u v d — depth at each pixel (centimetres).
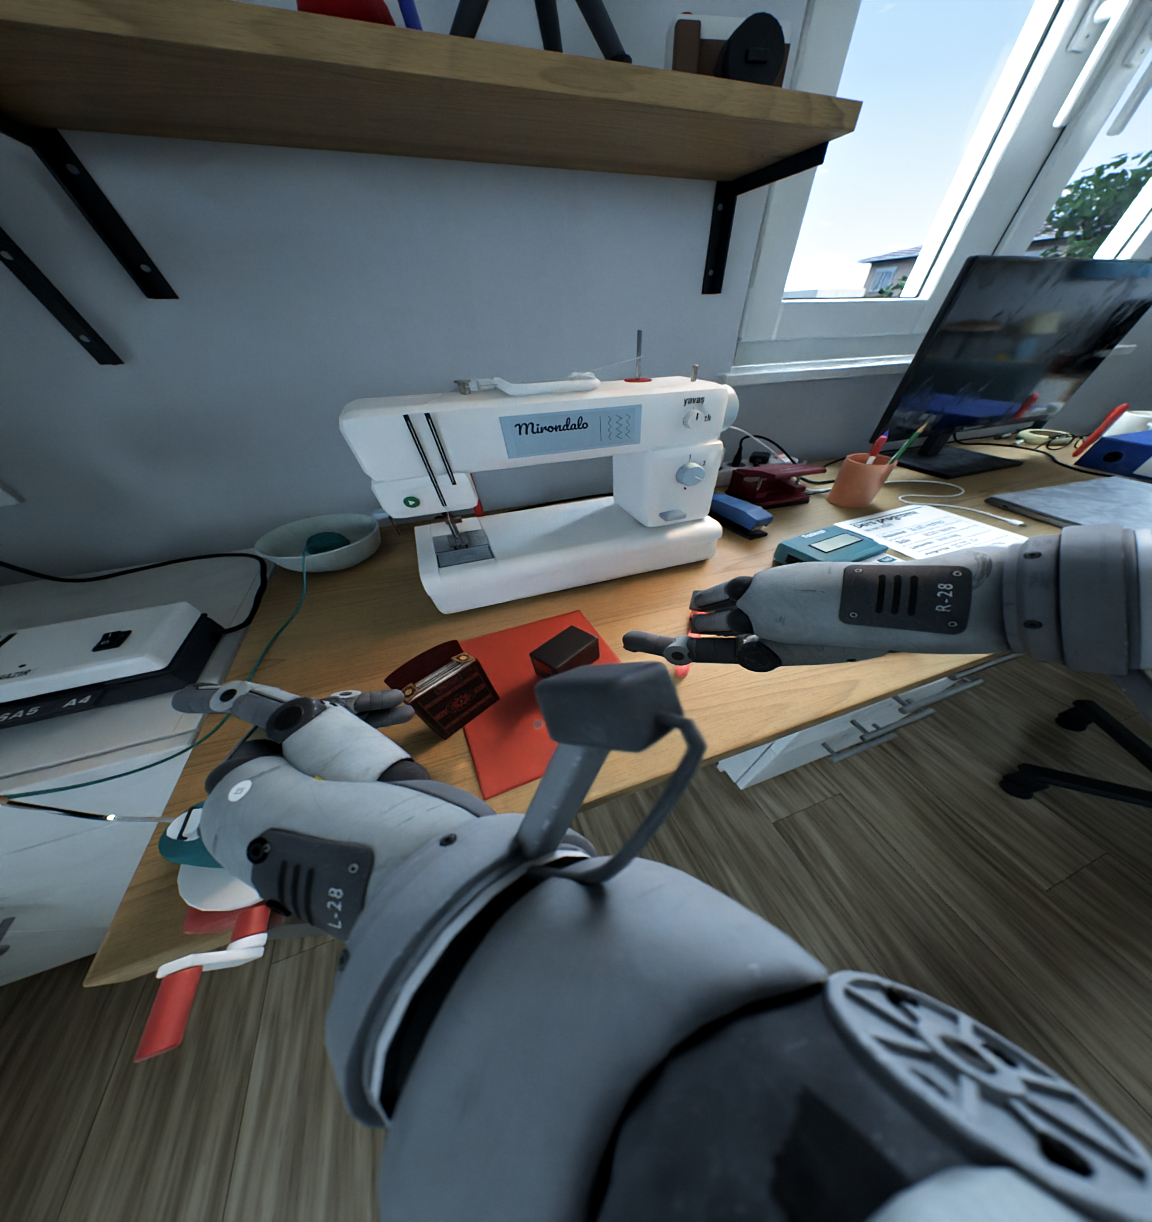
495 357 57.4
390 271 47.0
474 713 33.6
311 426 56.1
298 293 45.8
